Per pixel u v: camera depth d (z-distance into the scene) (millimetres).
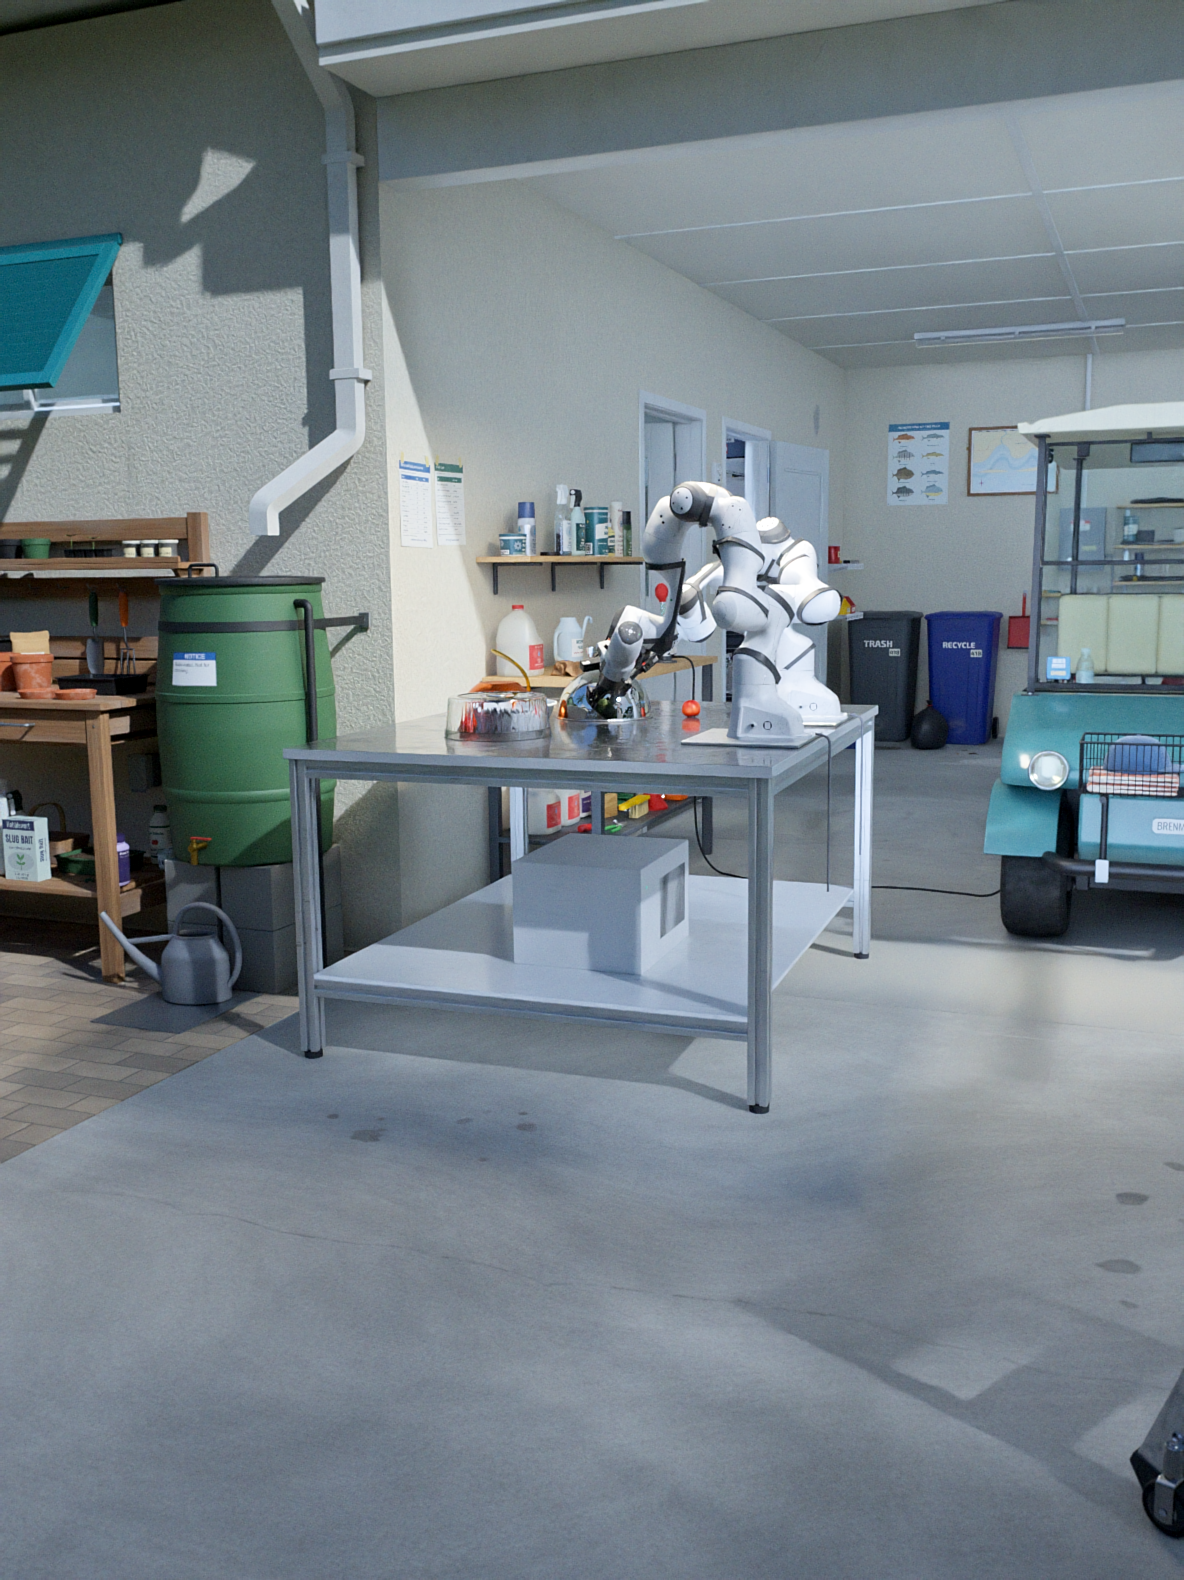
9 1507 2018
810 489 9421
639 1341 2430
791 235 6401
